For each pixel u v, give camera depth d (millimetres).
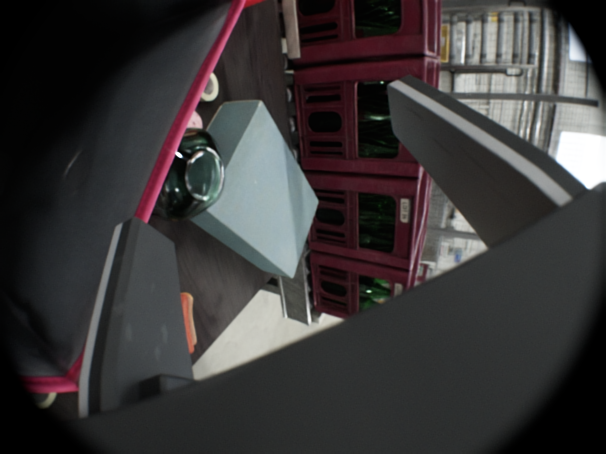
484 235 70
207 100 513
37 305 160
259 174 545
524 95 2070
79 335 136
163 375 58
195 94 171
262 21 651
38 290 167
